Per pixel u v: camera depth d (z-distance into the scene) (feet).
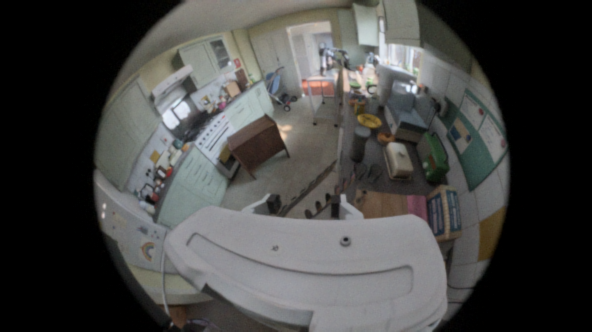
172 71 1.880
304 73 12.963
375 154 1.547
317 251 0.175
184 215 3.045
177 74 1.748
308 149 5.924
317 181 0.489
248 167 4.846
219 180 4.834
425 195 1.040
